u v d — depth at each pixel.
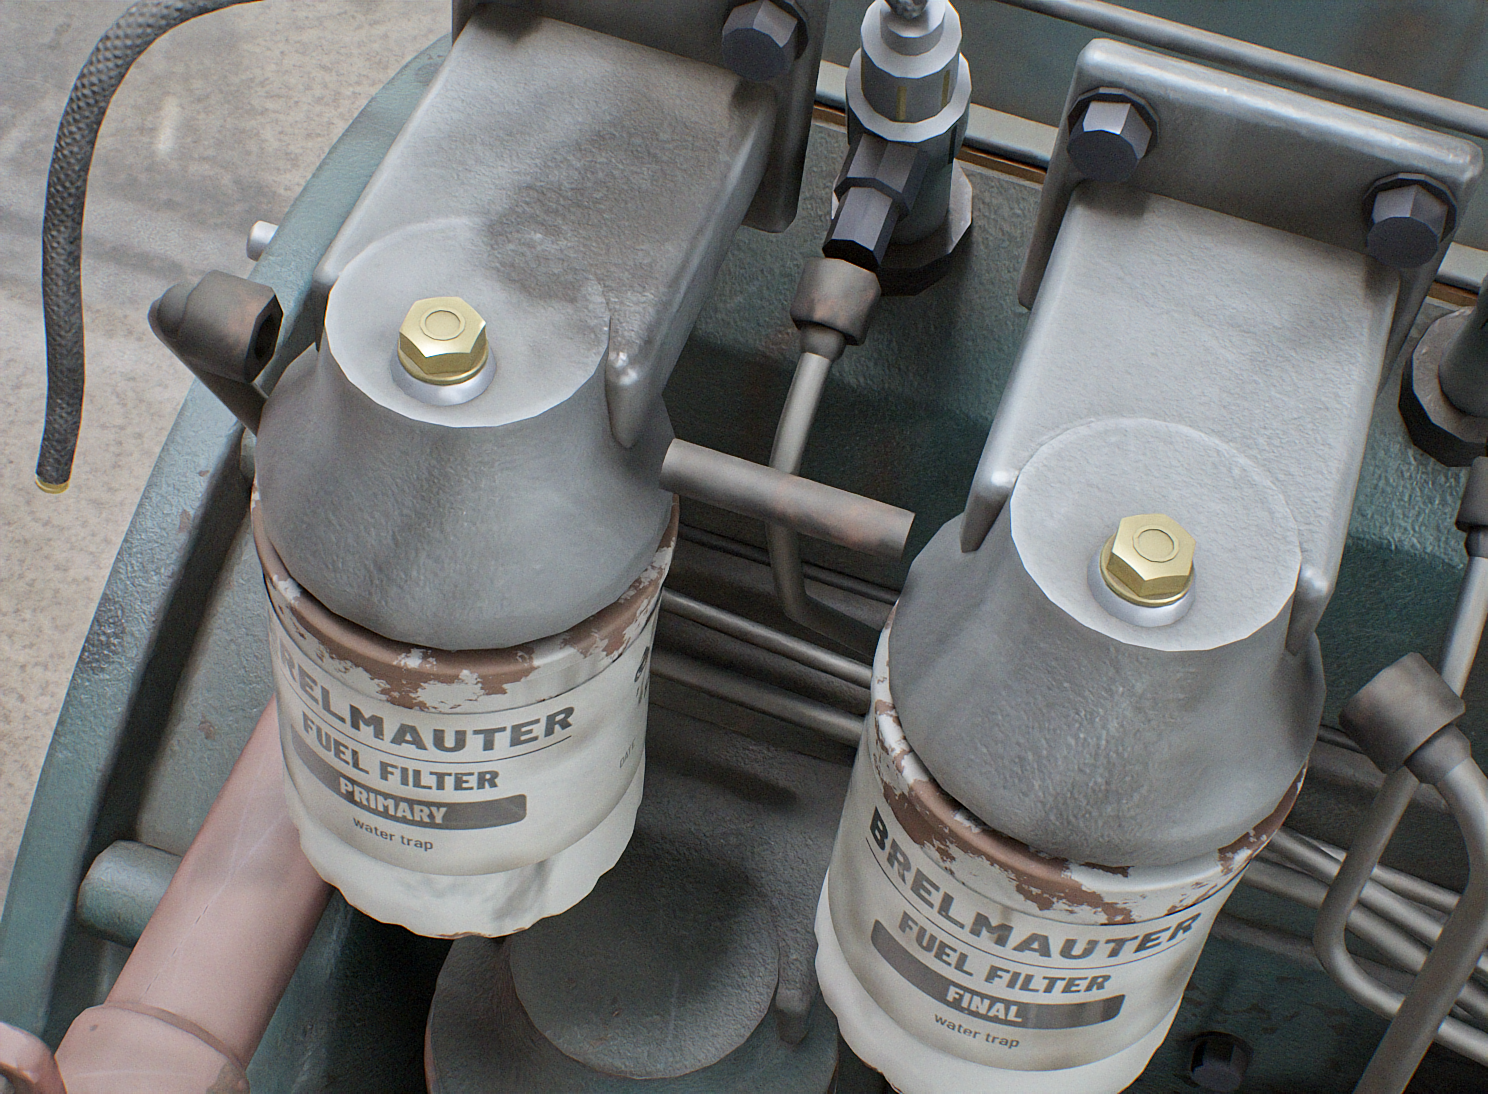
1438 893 0.572
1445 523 0.537
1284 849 0.552
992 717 0.422
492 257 0.441
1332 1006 0.638
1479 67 0.499
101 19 2.780
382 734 0.472
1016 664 0.418
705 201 0.458
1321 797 0.604
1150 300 0.452
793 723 0.607
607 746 0.501
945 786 0.434
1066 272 0.455
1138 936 0.452
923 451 0.566
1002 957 0.461
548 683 0.461
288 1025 0.760
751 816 0.625
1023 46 0.527
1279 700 0.426
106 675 0.734
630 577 0.454
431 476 0.425
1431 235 0.443
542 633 0.446
